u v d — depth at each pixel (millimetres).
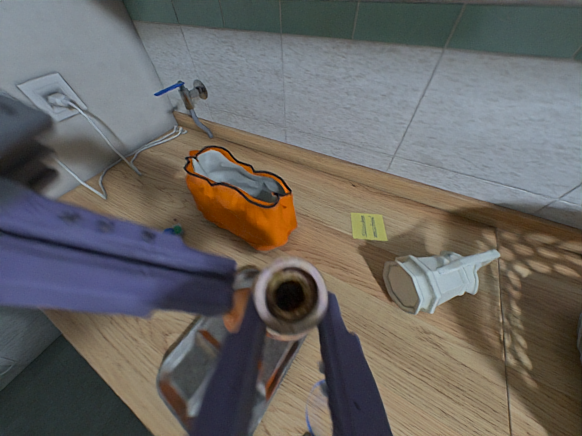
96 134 586
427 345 325
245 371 76
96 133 585
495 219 442
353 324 347
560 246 416
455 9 279
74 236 81
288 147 590
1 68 414
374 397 67
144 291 84
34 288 68
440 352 318
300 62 425
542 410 275
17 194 76
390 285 366
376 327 343
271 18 394
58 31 459
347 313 357
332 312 105
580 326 317
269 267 112
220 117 666
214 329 348
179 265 102
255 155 651
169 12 490
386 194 528
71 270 74
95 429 919
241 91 551
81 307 82
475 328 337
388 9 310
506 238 437
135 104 642
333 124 488
